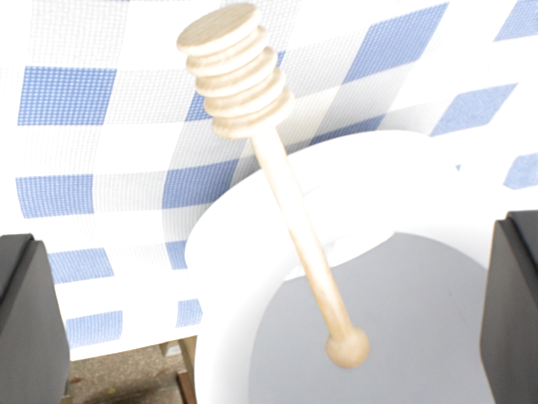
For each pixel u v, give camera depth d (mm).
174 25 214
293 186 200
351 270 330
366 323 320
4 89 218
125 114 241
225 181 287
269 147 193
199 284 277
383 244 325
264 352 311
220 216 262
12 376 124
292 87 250
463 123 295
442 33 246
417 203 217
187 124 253
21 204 267
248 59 175
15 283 131
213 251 264
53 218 279
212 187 288
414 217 225
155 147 259
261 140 192
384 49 245
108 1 201
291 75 245
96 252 307
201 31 180
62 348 152
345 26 232
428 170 203
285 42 231
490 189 196
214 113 185
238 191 257
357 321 321
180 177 278
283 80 183
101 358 2395
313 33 231
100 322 348
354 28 233
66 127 239
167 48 221
